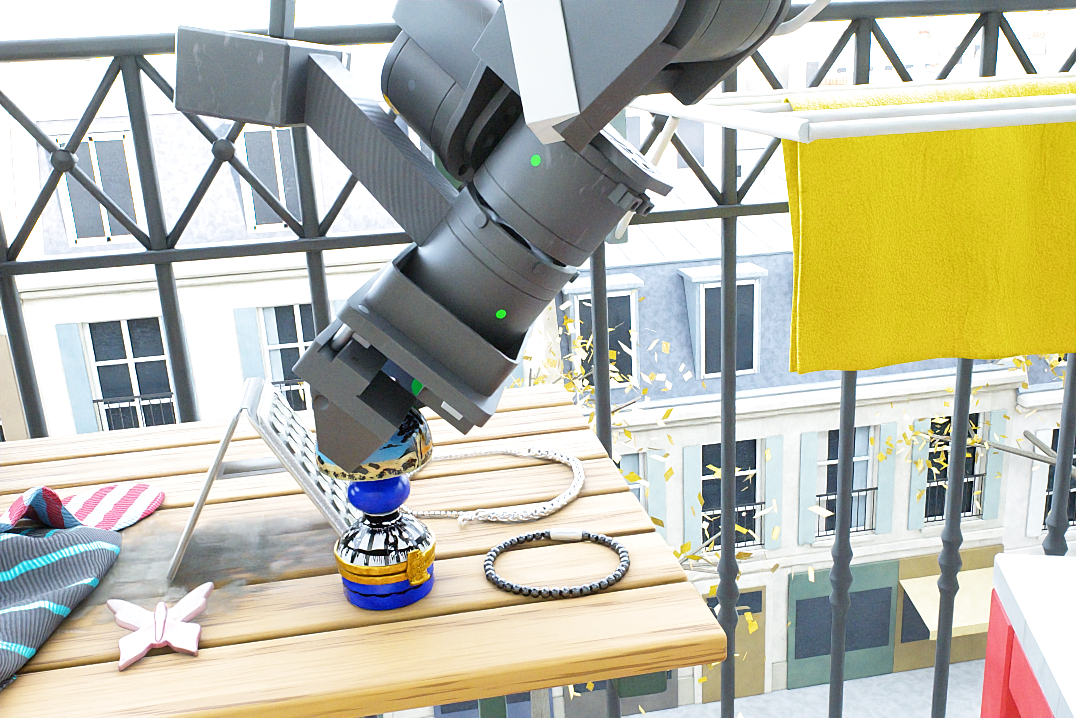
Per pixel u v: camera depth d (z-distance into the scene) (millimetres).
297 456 466
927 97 542
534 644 395
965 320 576
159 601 444
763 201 798
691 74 362
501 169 362
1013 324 583
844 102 531
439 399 385
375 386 372
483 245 364
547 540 484
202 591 426
